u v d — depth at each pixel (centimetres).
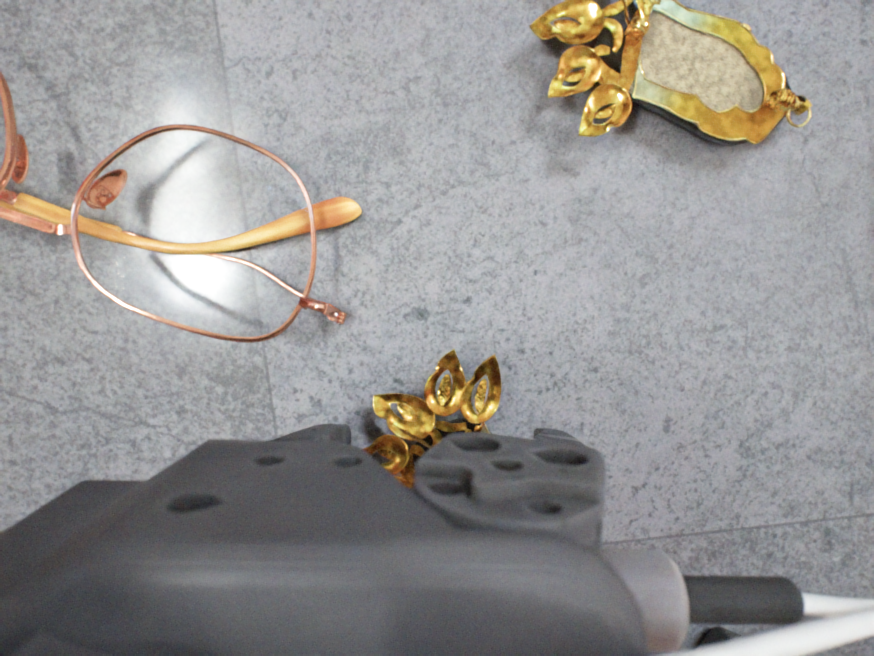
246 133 13.6
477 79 13.6
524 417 14.7
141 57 13.3
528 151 13.8
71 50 13.3
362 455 6.2
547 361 14.5
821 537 15.3
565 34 12.8
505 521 5.1
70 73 13.3
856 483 15.1
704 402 14.7
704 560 15.3
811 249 14.3
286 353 14.3
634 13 12.8
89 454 14.5
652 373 14.6
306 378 14.4
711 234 14.2
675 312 14.4
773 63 13.0
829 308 14.5
